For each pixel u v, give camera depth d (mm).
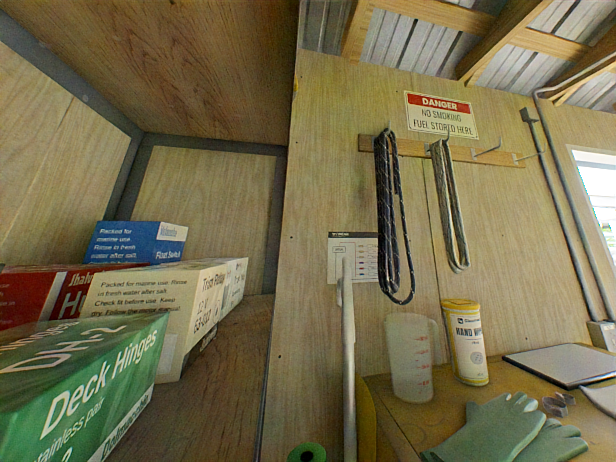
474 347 600
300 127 833
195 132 656
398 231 798
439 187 794
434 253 807
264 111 559
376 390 564
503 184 1003
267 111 559
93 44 373
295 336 618
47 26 342
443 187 778
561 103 1303
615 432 430
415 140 930
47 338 140
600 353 717
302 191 756
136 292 219
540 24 1064
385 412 488
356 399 556
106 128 524
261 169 744
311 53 964
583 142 1266
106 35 357
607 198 3708
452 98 1103
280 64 417
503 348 758
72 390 99
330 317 655
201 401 178
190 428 151
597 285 943
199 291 237
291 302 642
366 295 700
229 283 414
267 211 706
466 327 614
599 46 1132
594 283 952
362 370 632
